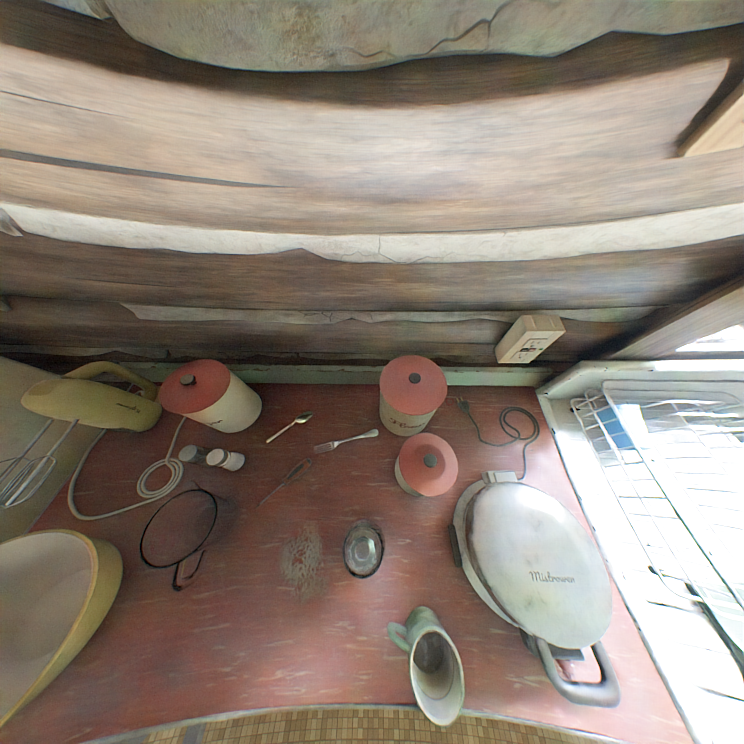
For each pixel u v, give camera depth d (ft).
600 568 1.457
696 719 1.494
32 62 0.882
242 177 1.003
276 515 1.842
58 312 1.870
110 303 1.852
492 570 1.429
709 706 1.548
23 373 2.001
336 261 1.376
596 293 1.523
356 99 0.864
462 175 0.982
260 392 2.321
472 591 1.654
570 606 1.355
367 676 1.497
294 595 1.642
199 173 1.008
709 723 1.526
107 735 1.466
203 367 1.789
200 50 0.823
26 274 1.503
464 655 1.536
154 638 1.590
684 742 1.475
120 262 1.413
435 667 1.497
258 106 0.881
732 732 1.523
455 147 0.924
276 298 1.560
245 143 0.928
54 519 1.879
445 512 1.851
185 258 1.386
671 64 0.862
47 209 1.294
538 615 1.350
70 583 1.700
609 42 0.844
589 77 0.858
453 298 1.533
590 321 1.848
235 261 1.384
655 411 2.281
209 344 2.033
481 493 1.656
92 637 1.611
